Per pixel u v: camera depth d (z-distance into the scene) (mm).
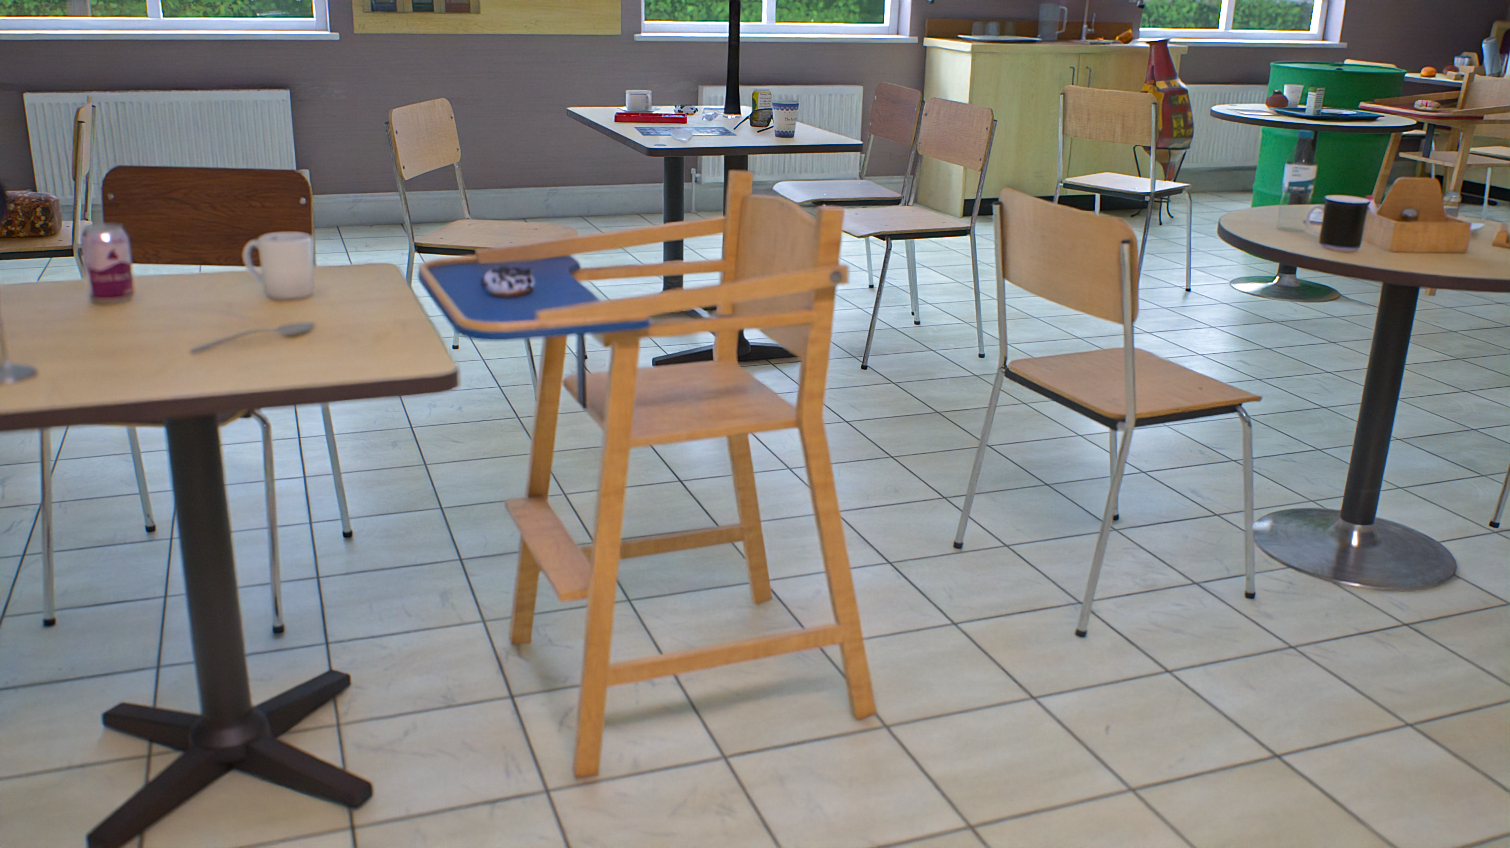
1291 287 5542
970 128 4376
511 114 6485
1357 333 4952
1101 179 5442
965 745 2250
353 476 3323
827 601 2746
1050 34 7360
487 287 2048
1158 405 2608
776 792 2107
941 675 2471
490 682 2401
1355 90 5796
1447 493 3421
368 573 2807
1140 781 2162
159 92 5813
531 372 3899
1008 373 2856
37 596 2661
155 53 5841
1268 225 2916
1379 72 5771
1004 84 6819
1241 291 5542
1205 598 2806
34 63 5683
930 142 4590
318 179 6258
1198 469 3538
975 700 2390
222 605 2018
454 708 2315
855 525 3122
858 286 5439
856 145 4042
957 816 2060
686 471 3420
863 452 3590
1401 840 2028
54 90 5744
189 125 5906
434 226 6387
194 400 1605
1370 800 2126
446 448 3530
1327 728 2329
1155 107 4990
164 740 2162
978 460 2951
